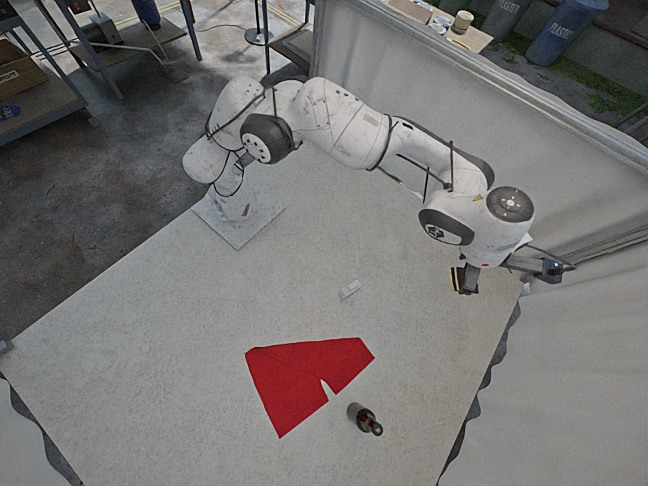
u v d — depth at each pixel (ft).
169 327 2.866
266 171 3.921
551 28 9.746
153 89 7.597
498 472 2.191
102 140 6.631
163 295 3.000
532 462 1.995
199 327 2.901
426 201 1.664
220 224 3.402
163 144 6.799
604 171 2.413
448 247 3.723
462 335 3.206
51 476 2.204
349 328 3.085
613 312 2.300
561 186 2.745
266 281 3.209
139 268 3.098
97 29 6.835
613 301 2.400
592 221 2.775
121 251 5.487
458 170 1.625
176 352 2.771
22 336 2.672
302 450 2.541
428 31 2.595
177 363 2.730
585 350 2.317
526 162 2.767
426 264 3.566
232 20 9.542
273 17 9.939
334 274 3.350
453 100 2.880
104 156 6.435
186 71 8.087
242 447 2.497
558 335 2.629
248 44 9.039
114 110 7.094
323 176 4.006
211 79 8.064
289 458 2.503
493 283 3.561
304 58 7.490
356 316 3.154
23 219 5.534
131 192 6.101
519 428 2.346
